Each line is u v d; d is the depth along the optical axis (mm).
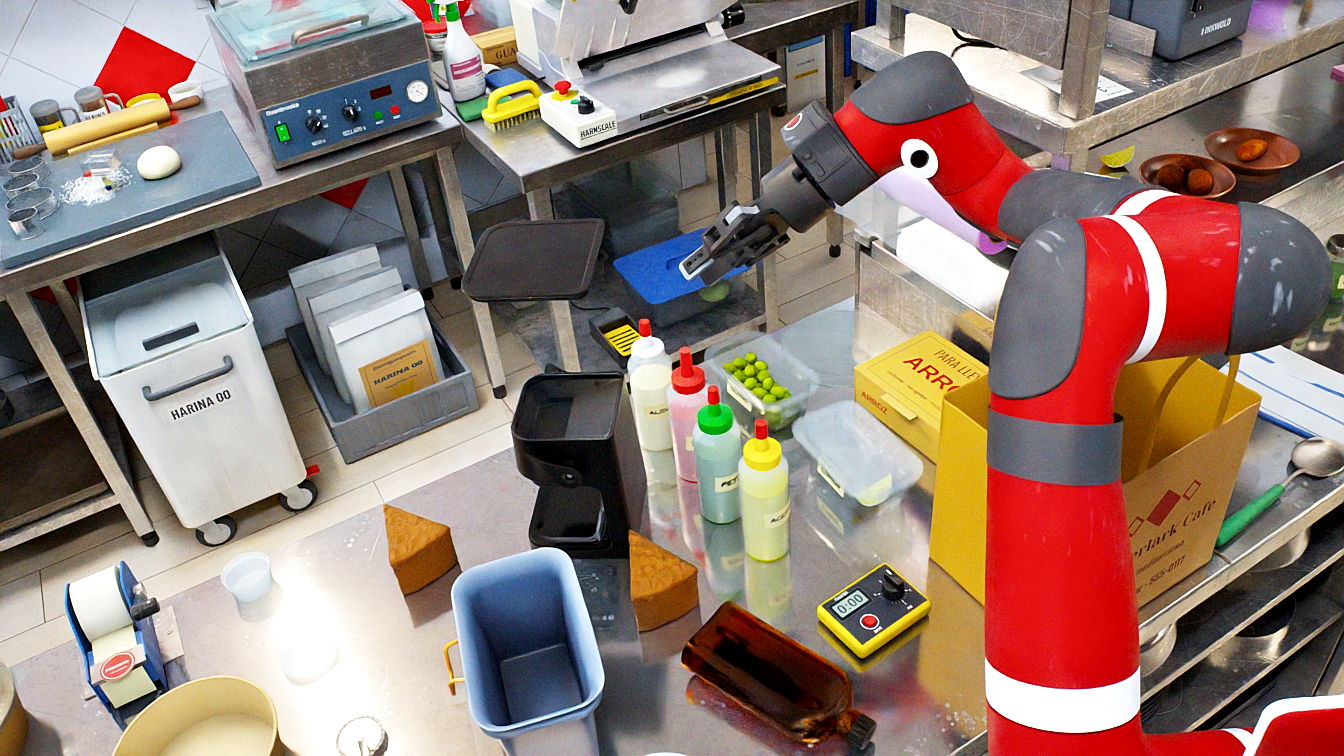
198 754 1127
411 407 2851
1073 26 1140
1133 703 707
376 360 2767
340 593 1309
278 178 2346
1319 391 1420
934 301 1526
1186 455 1038
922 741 1073
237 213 2314
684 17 2517
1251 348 714
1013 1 1203
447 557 1312
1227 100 1884
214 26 2479
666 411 1426
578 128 2256
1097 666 690
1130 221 698
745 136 4183
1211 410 1139
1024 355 692
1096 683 691
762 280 2813
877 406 1461
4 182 2429
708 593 1256
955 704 1103
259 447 2485
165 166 2334
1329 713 561
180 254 2593
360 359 2750
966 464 1126
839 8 2887
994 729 741
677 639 1207
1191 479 1073
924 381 1436
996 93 1263
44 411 2822
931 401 1402
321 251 3271
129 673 1169
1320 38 1361
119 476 2504
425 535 1283
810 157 1073
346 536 1388
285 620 1282
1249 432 1091
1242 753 729
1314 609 1704
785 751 1080
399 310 2778
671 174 3818
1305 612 1701
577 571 1303
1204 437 1040
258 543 2626
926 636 1176
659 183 3810
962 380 1430
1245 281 681
